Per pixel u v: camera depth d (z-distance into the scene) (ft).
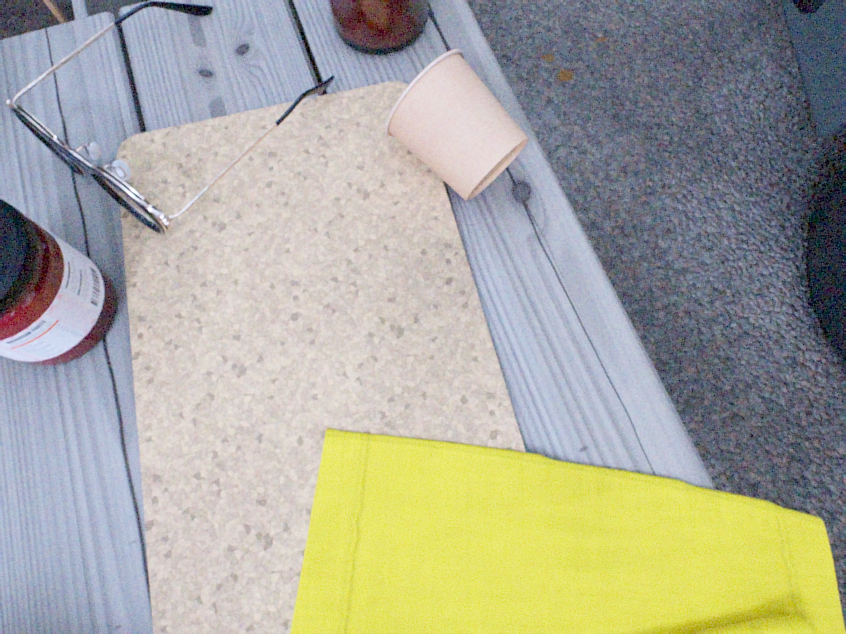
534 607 0.831
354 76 1.198
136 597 0.865
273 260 1.037
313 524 0.875
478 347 0.977
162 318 1.001
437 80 0.938
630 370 0.977
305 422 0.937
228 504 0.894
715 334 3.623
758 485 3.309
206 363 0.972
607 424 0.946
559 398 0.961
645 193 3.978
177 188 1.091
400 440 0.919
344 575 0.851
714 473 3.335
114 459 0.935
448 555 0.859
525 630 0.822
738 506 0.891
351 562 0.857
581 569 0.855
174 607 0.846
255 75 1.202
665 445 0.933
